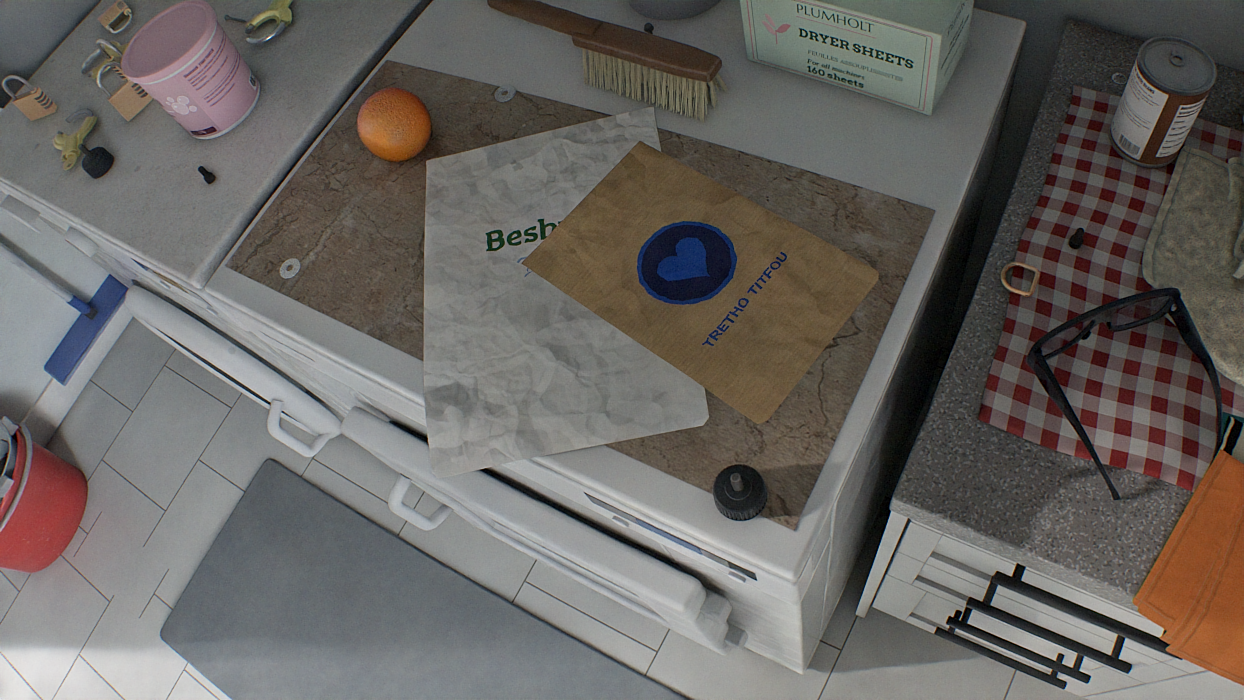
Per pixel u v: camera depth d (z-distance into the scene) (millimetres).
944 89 766
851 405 643
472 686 1537
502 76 894
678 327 702
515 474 854
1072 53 834
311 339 781
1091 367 675
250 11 1076
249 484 1854
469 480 911
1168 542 594
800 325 682
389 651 1599
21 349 1902
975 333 713
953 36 710
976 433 672
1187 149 745
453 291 768
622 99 841
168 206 920
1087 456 641
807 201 737
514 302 749
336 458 1838
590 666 1514
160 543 1830
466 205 814
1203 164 731
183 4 896
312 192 872
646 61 782
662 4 863
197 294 895
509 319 741
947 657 1401
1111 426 648
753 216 739
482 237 791
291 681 1607
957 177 719
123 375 2095
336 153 892
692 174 773
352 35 991
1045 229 743
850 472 650
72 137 1014
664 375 686
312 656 1624
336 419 1351
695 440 656
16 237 1792
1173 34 813
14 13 1556
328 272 813
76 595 1812
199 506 1855
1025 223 751
